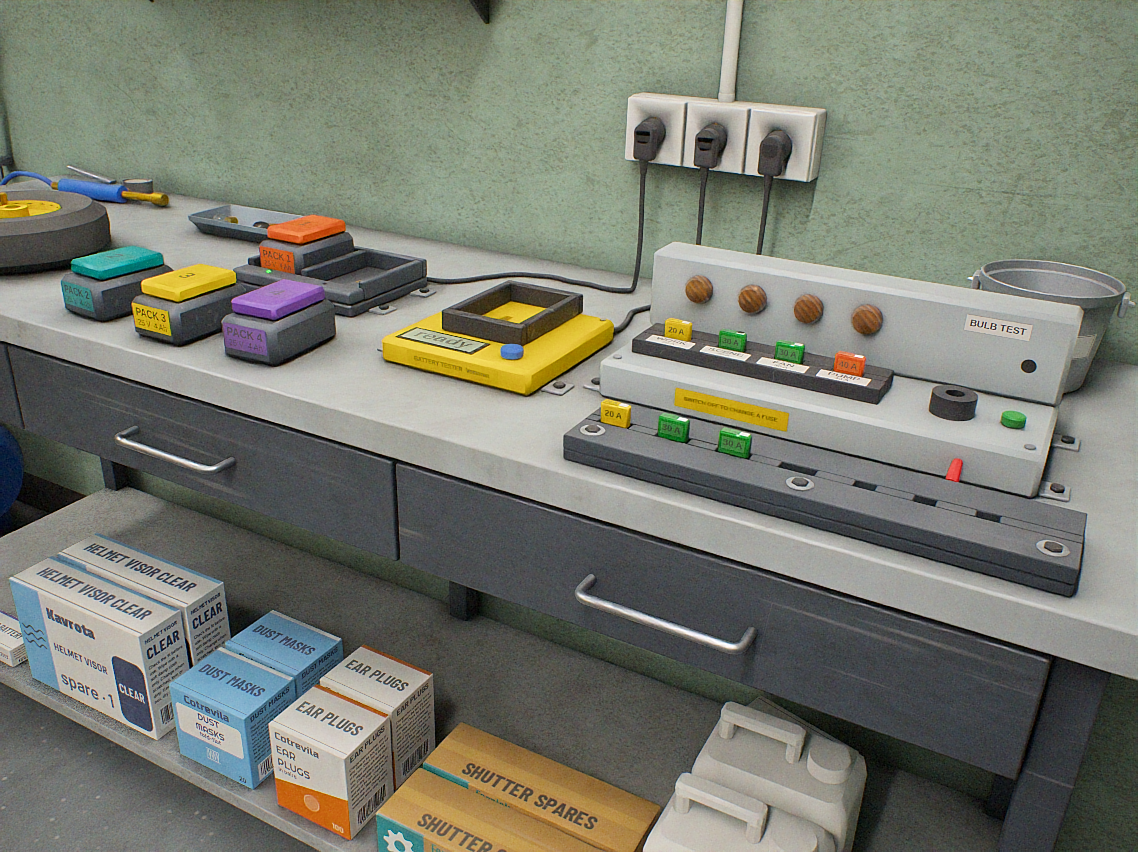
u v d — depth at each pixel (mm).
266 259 1373
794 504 841
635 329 1286
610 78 1419
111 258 1267
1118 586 773
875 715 854
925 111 1235
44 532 2113
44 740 1837
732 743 1255
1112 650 732
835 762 1199
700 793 1122
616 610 904
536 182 1537
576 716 1645
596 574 948
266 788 1483
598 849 1300
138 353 1163
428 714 1520
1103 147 1158
